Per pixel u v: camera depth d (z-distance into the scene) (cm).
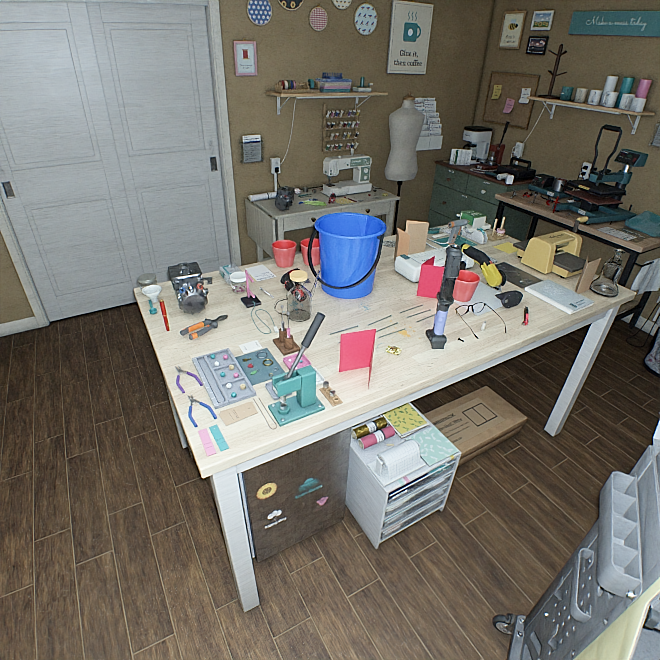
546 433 227.3
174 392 117.7
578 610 88.8
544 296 167.1
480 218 225.6
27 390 244.6
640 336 310.5
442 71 361.5
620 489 92.2
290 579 160.8
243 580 137.3
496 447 218.7
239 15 265.6
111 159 273.3
